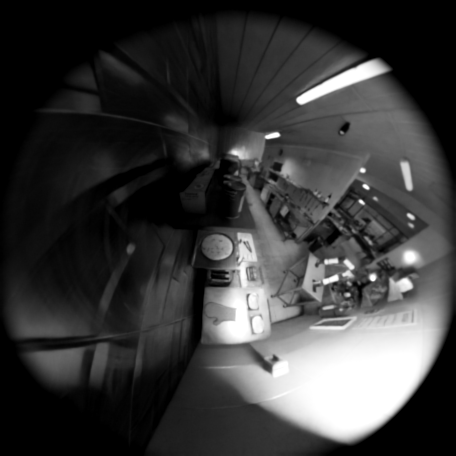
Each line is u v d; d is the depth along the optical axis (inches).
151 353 4.98
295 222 87.45
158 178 6.96
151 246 7.52
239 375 10.29
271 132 78.59
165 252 10.29
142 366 3.43
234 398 5.30
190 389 6.45
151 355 4.88
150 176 5.94
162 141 5.83
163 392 3.84
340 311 24.33
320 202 71.42
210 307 27.40
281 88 14.18
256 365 12.96
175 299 12.40
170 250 11.51
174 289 12.44
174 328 10.76
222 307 27.79
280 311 59.18
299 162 89.76
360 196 128.28
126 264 4.71
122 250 4.31
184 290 16.82
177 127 7.04
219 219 12.30
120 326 3.24
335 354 7.78
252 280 40.60
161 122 4.61
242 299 30.90
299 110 23.93
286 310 59.51
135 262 5.55
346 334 11.57
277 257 92.12
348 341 8.91
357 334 9.00
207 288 32.28
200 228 11.54
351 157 31.43
